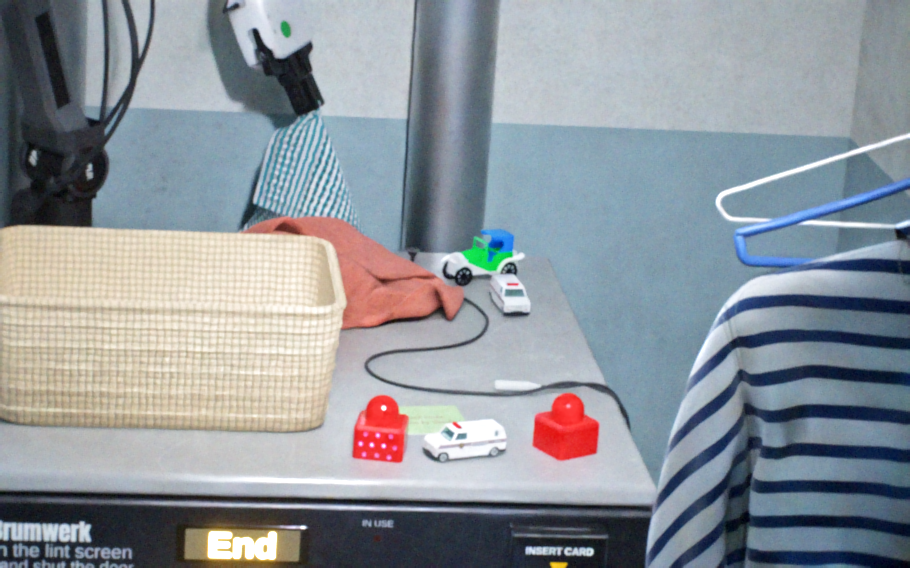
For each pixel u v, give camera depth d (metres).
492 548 2.378
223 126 3.127
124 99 2.718
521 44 3.134
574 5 3.125
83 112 3.031
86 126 2.771
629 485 2.382
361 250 2.865
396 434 2.386
